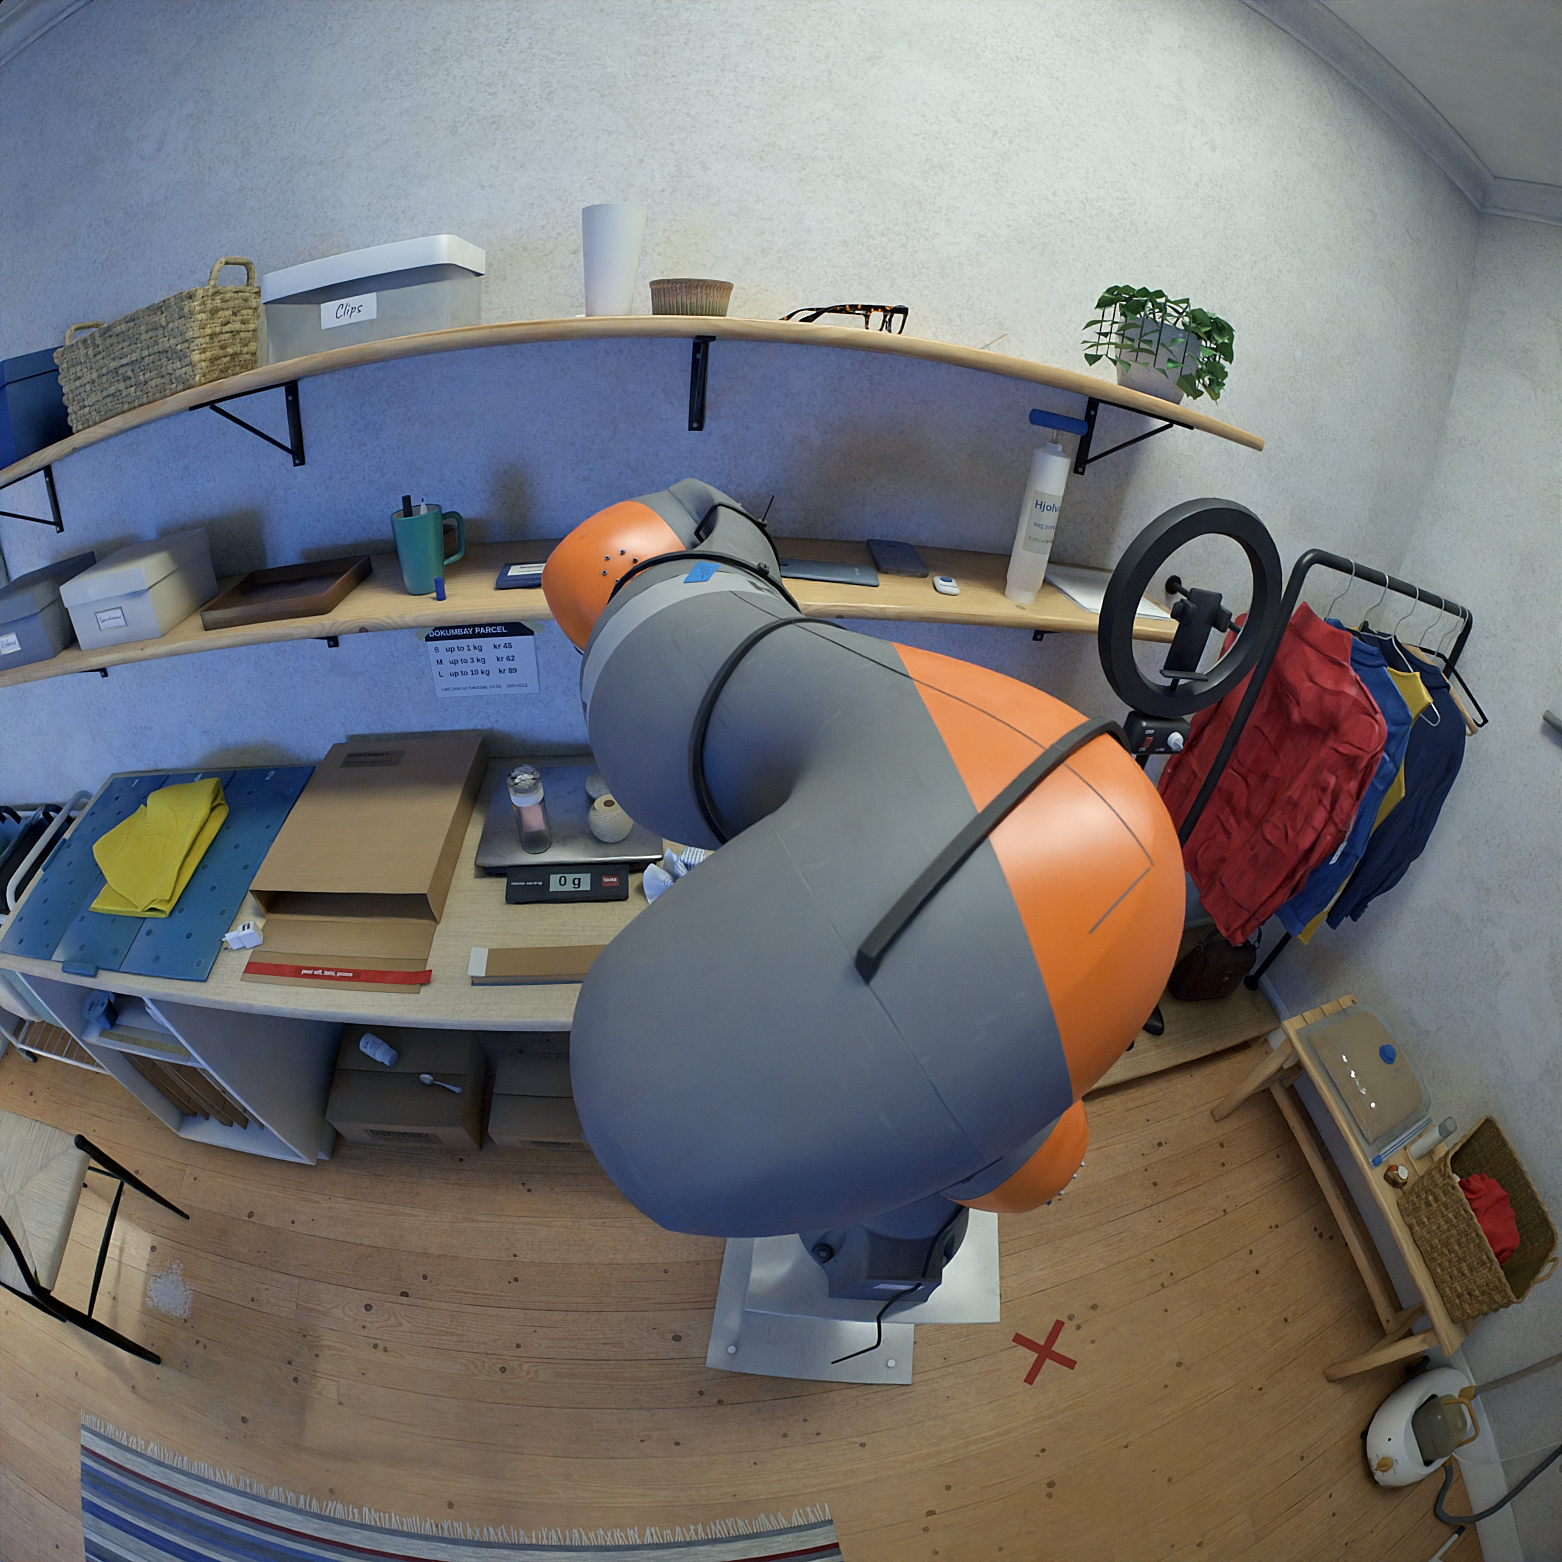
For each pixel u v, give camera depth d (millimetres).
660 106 582
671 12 475
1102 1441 846
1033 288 821
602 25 472
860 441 966
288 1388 731
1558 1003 743
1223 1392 881
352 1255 1055
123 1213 869
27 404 390
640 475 949
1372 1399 716
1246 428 991
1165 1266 1195
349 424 787
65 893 723
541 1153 1391
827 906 158
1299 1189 1309
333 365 518
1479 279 668
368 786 1000
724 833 298
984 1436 896
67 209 315
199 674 962
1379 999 1336
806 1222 157
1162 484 1060
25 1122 643
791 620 269
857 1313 641
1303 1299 1032
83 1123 999
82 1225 772
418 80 462
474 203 625
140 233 434
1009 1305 1157
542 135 579
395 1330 943
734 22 500
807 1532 718
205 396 482
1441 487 1038
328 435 787
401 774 1036
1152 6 441
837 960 150
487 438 862
